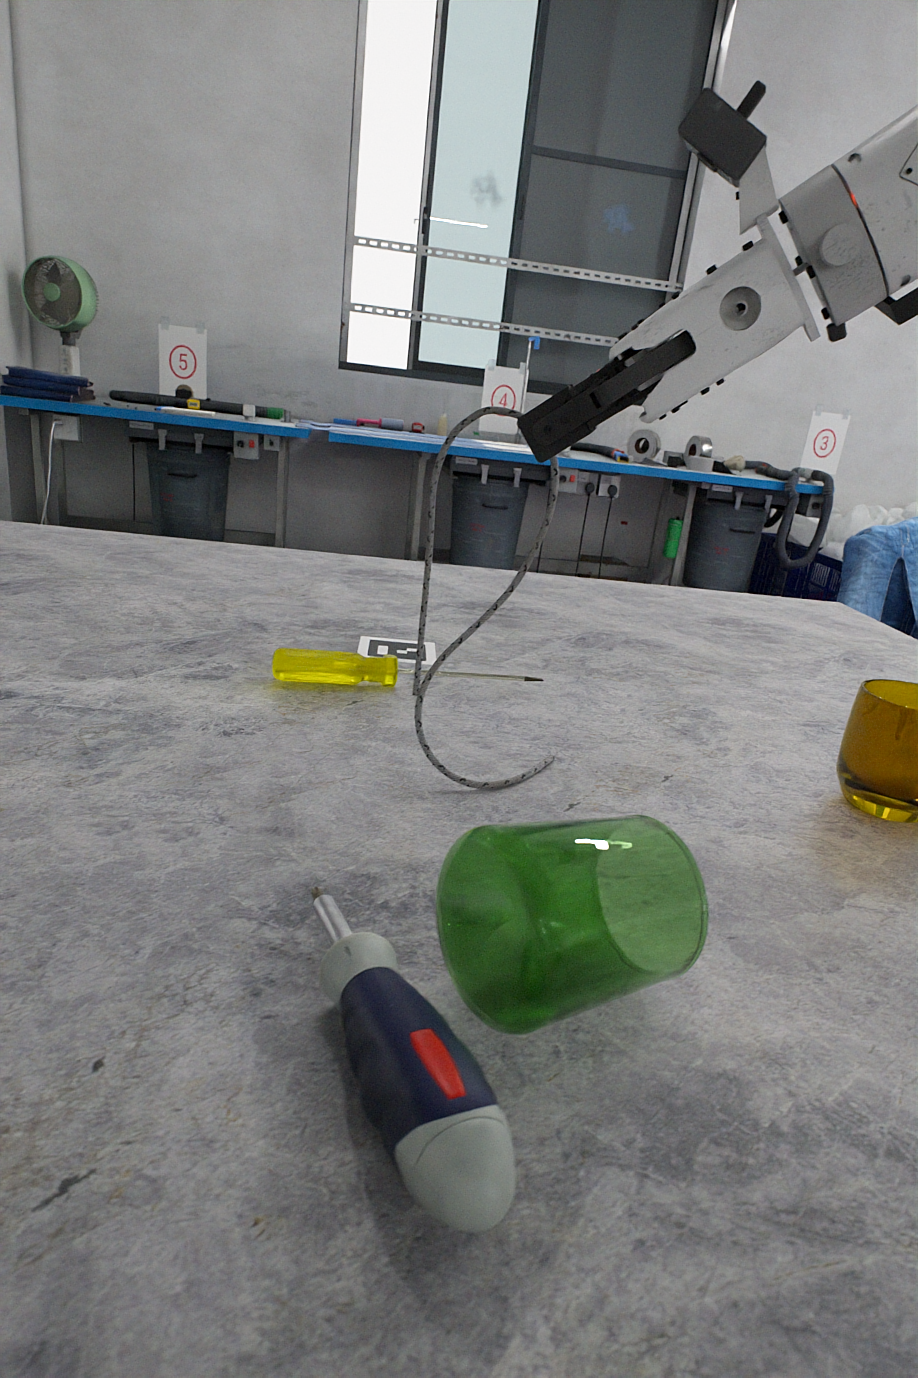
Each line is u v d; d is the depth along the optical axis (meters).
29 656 0.711
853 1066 0.357
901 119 0.425
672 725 0.730
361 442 3.357
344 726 0.645
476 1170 0.247
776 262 0.441
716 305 0.452
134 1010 0.341
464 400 4.103
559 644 0.937
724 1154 0.306
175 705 0.647
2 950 0.365
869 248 0.432
